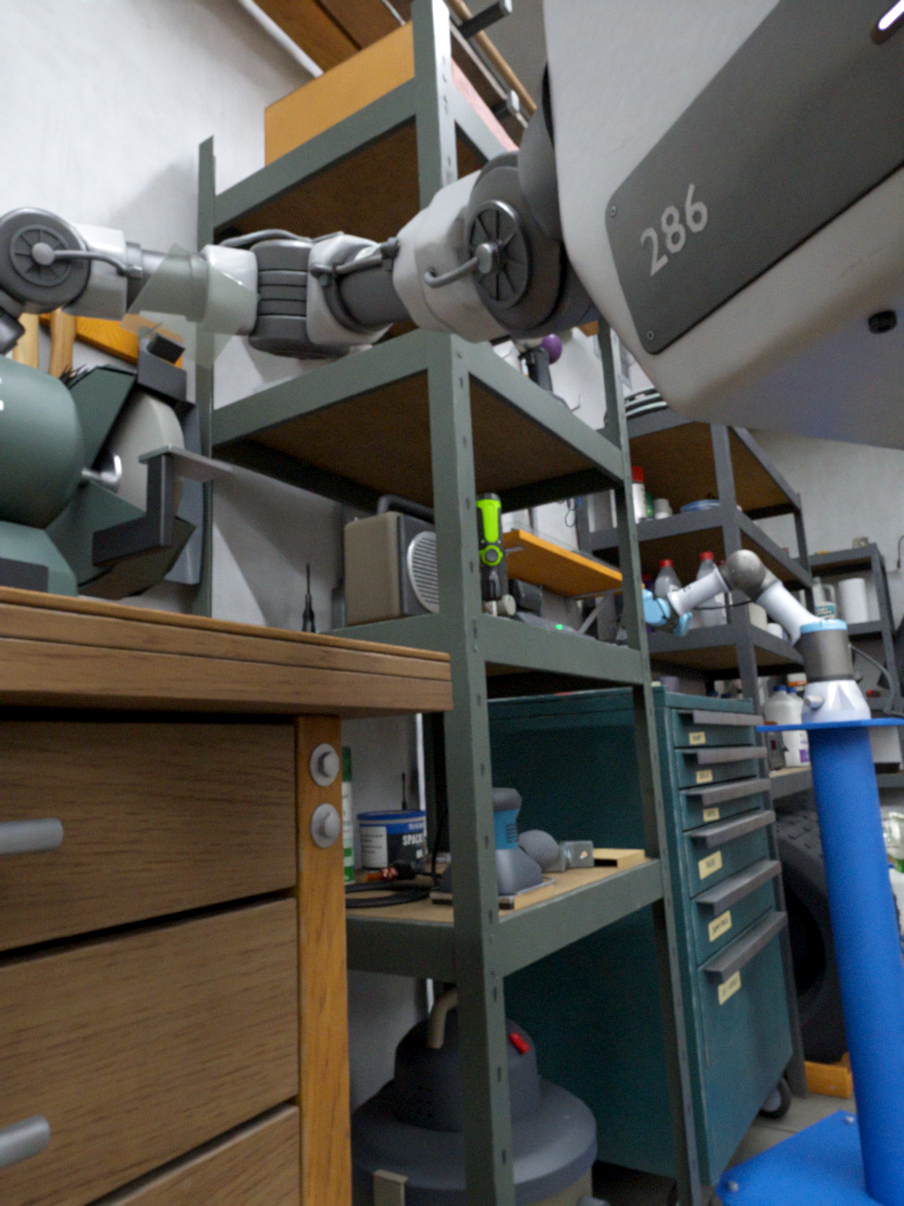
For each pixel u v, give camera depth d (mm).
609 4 339
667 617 1831
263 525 1357
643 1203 1519
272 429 1253
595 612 2305
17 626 288
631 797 1494
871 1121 1482
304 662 410
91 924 350
